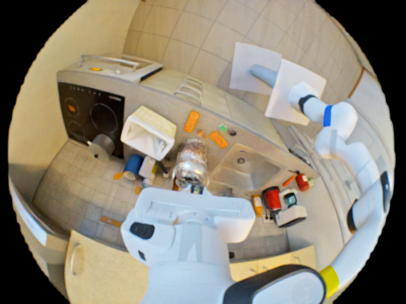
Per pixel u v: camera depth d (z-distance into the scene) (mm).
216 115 621
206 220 176
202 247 104
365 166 171
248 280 69
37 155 390
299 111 536
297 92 497
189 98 721
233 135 681
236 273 438
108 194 706
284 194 1115
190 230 121
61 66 342
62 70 356
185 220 175
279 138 1027
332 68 810
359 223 127
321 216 805
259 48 929
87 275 207
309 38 665
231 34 871
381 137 397
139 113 536
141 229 122
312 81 465
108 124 651
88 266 235
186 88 817
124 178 828
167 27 826
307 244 809
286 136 1173
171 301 53
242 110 1015
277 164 846
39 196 380
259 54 977
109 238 550
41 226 141
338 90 990
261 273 76
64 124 628
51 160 566
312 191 998
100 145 653
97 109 571
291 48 845
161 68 925
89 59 543
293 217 905
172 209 187
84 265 227
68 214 481
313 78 451
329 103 1183
